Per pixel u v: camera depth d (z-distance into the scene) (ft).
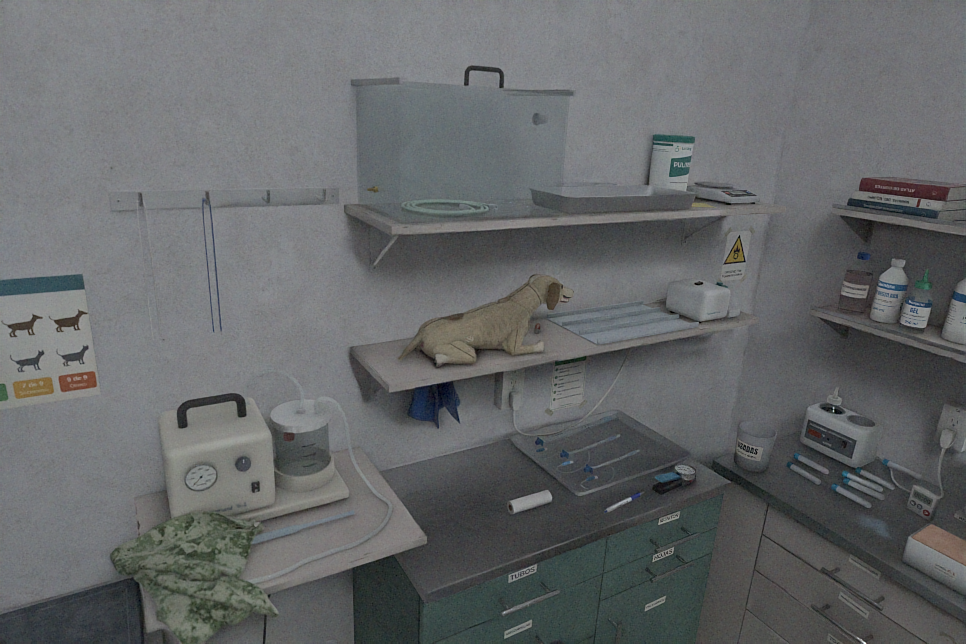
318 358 4.870
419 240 5.005
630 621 5.467
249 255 4.384
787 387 7.195
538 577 4.682
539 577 4.688
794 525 5.505
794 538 5.520
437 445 5.698
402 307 5.106
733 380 7.678
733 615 6.219
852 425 6.080
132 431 4.339
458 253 5.219
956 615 4.420
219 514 3.916
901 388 6.123
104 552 4.486
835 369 6.677
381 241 4.846
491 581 4.441
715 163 6.420
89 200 3.819
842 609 5.207
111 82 3.702
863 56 6.063
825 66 6.389
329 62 4.275
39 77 3.530
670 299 6.057
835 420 6.184
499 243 5.393
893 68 5.848
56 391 4.028
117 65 3.692
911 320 5.516
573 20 5.117
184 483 3.837
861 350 6.415
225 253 4.301
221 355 4.490
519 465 5.636
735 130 6.425
